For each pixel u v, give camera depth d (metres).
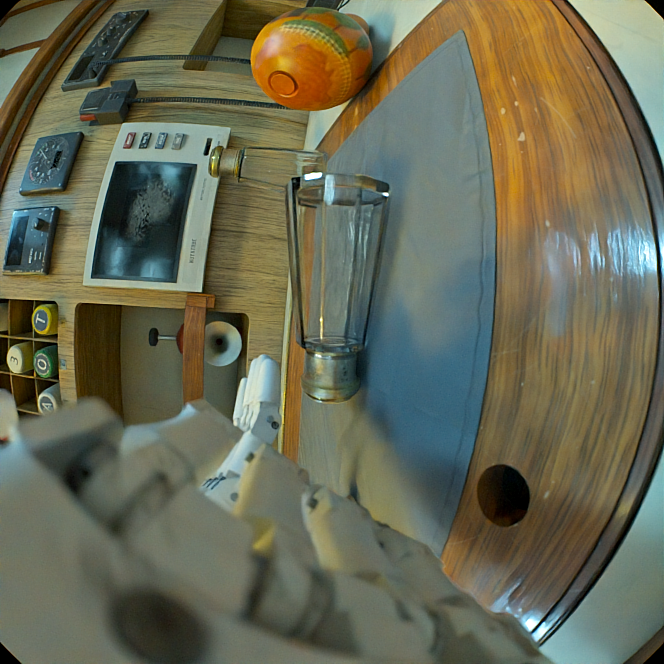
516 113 0.083
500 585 0.073
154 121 0.337
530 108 0.075
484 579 0.082
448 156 0.126
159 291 0.378
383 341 0.181
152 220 0.340
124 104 0.286
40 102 0.218
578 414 0.067
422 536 0.124
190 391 0.392
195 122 0.365
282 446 0.421
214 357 0.465
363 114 0.224
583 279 0.068
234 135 0.393
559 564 0.055
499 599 0.070
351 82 0.188
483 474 0.101
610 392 0.057
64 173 0.275
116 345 0.527
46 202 0.280
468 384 0.113
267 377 0.135
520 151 0.086
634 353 0.050
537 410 0.082
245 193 0.412
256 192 0.418
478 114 0.102
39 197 0.271
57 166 0.265
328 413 0.259
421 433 0.139
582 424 0.064
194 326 0.389
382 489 0.166
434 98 0.130
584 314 0.068
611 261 0.058
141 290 0.367
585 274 0.067
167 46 0.309
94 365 0.408
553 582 0.053
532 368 0.086
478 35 0.087
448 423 0.122
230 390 0.662
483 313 0.108
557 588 0.050
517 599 0.063
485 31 0.081
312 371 0.186
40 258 0.277
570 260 0.072
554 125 0.068
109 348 0.485
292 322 0.405
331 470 0.243
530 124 0.078
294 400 0.373
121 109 0.284
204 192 0.365
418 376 0.146
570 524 0.058
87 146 0.295
